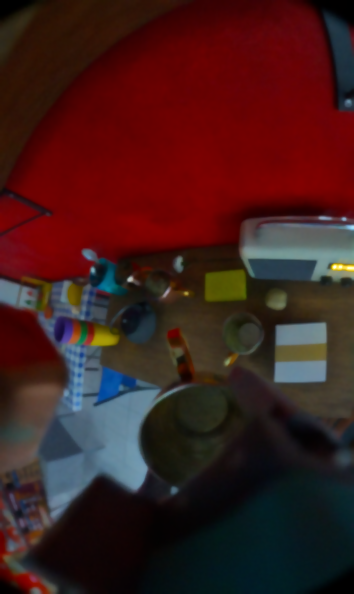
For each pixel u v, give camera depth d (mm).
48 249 696
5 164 144
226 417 171
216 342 466
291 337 344
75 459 1277
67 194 352
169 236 518
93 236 560
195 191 325
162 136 210
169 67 105
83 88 124
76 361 957
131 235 536
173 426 169
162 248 601
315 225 229
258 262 331
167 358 529
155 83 127
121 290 650
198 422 177
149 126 194
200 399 185
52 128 179
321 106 100
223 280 460
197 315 511
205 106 154
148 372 551
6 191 303
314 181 222
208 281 482
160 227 475
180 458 130
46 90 67
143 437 112
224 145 211
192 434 168
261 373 389
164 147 231
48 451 1166
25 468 2094
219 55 82
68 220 466
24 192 327
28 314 56
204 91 133
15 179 278
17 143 128
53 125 174
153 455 112
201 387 189
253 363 405
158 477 90
